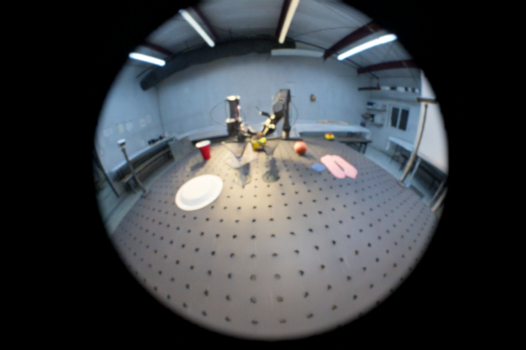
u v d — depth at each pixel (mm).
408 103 1085
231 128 639
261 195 368
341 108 2830
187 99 2298
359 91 2479
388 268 72
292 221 268
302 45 1696
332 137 938
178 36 648
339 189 364
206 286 102
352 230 208
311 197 345
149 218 210
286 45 1367
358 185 368
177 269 112
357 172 455
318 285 111
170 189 374
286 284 124
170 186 394
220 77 2168
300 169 513
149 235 156
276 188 399
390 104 1806
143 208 237
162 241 161
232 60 1953
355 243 173
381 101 2092
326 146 816
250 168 539
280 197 356
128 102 887
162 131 2542
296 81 2415
